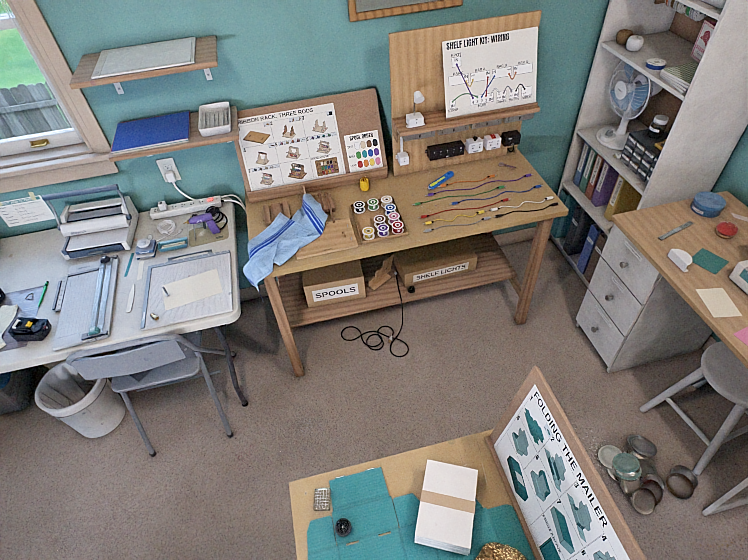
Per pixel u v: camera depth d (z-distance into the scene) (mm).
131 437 2256
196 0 1706
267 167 2064
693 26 2055
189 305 1798
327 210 2038
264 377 2438
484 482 1248
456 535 1111
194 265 1946
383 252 1889
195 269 1929
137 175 2117
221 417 2161
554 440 1039
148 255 1999
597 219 2466
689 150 1941
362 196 2112
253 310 2749
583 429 2152
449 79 1885
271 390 2384
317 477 1282
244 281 2713
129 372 1752
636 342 2176
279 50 1889
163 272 1928
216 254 1977
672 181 2048
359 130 2087
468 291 2750
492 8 1968
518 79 1941
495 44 1861
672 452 2059
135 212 2166
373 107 2069
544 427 1071
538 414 1090
